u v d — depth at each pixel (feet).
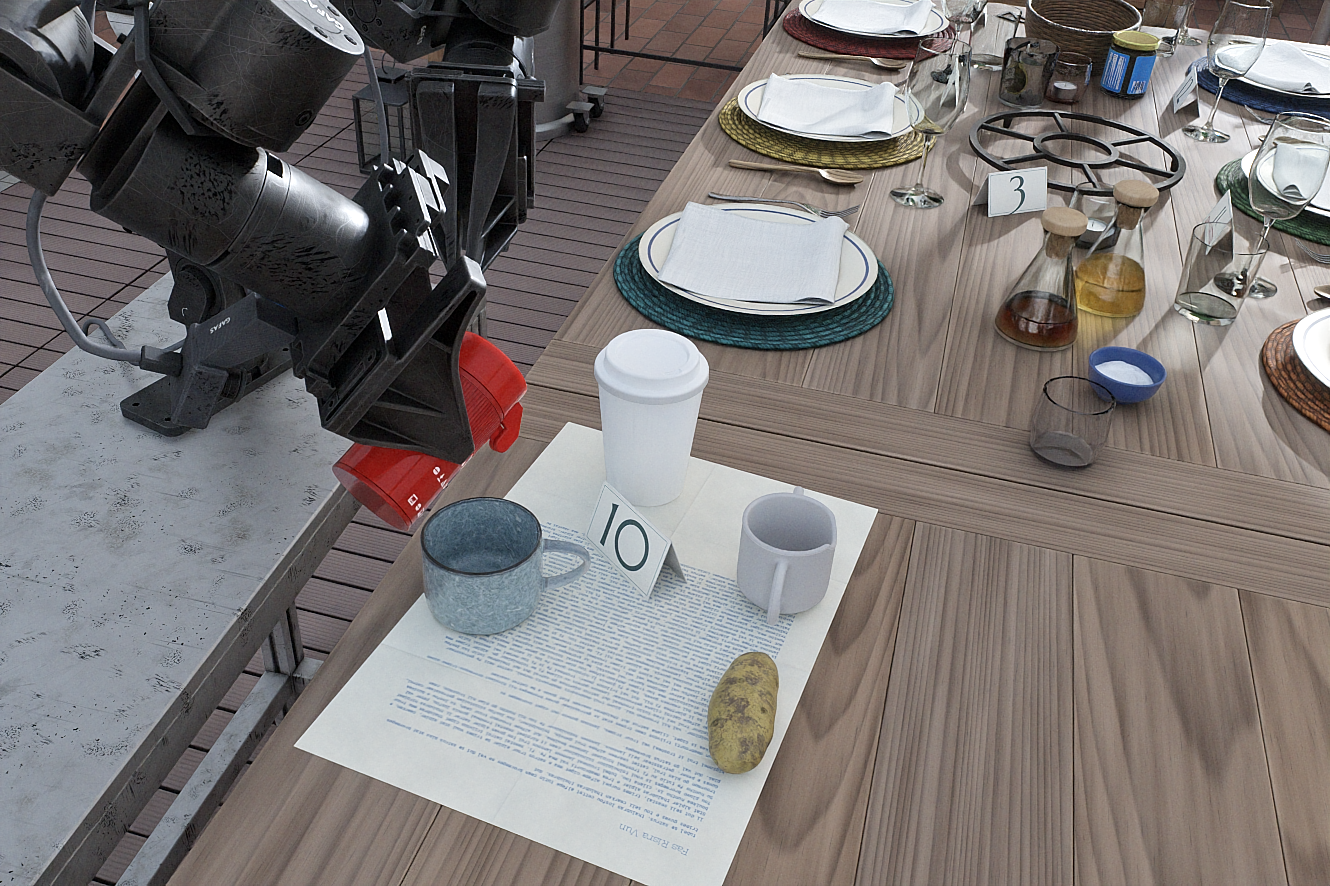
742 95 5.813
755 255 4.508
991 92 6.337
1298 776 2.693
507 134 2.250
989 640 2.993
